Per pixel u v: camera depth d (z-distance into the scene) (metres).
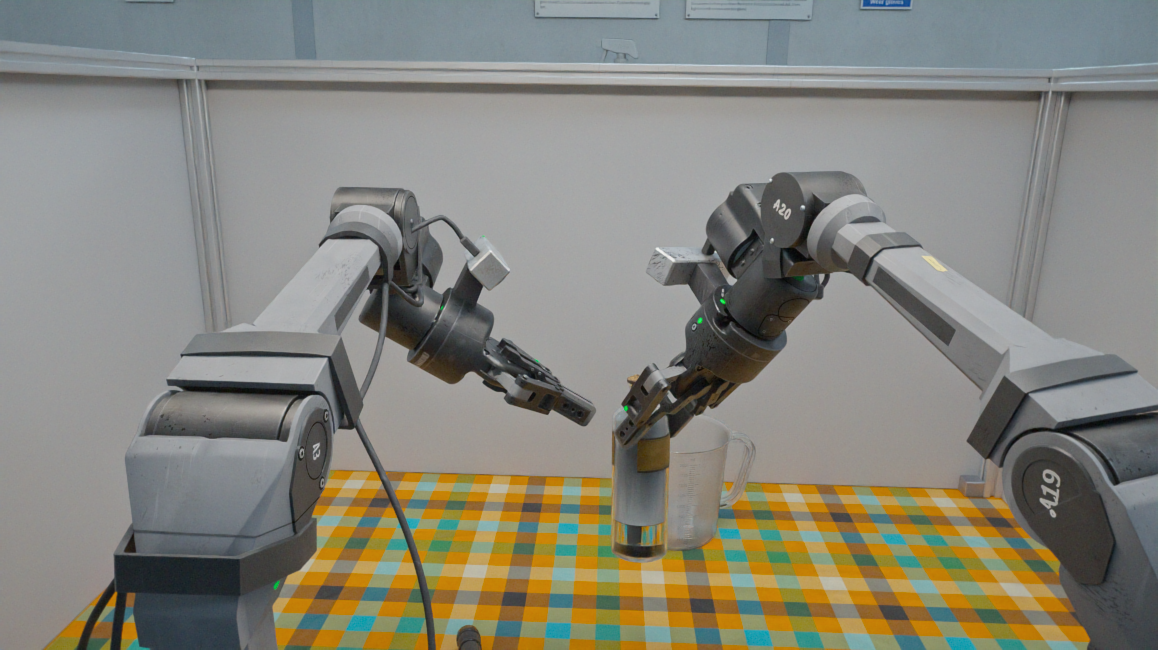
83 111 0.985
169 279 1.188
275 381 0.426
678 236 1.259
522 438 1.361
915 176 1.220
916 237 1.245
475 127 1.226
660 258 0.684
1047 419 0.390
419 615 1.006
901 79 1.162
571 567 1.113
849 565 1.128
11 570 0.882
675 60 1.964
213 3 1.974
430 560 1.125
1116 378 0.421
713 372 0.671
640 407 0.707
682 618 1.008
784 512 1.270
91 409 1.014
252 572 0.382
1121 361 0.433
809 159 1.219
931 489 1.352
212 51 2.004
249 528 0.386
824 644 0.964
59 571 0.961
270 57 2.002
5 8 1.998
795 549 1.166
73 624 0.980
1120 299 1.031
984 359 0.446
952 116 1.195
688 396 0.699
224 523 0.386
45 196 0.922
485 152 1.235
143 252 1.119
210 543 0.385
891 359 1.299
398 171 1.248
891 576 1.103
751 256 0.659
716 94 1.199
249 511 0.387
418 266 0.681
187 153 1.223
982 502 1.310
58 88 0.939
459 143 1.233
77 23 2.000
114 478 1.065
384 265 0.598
